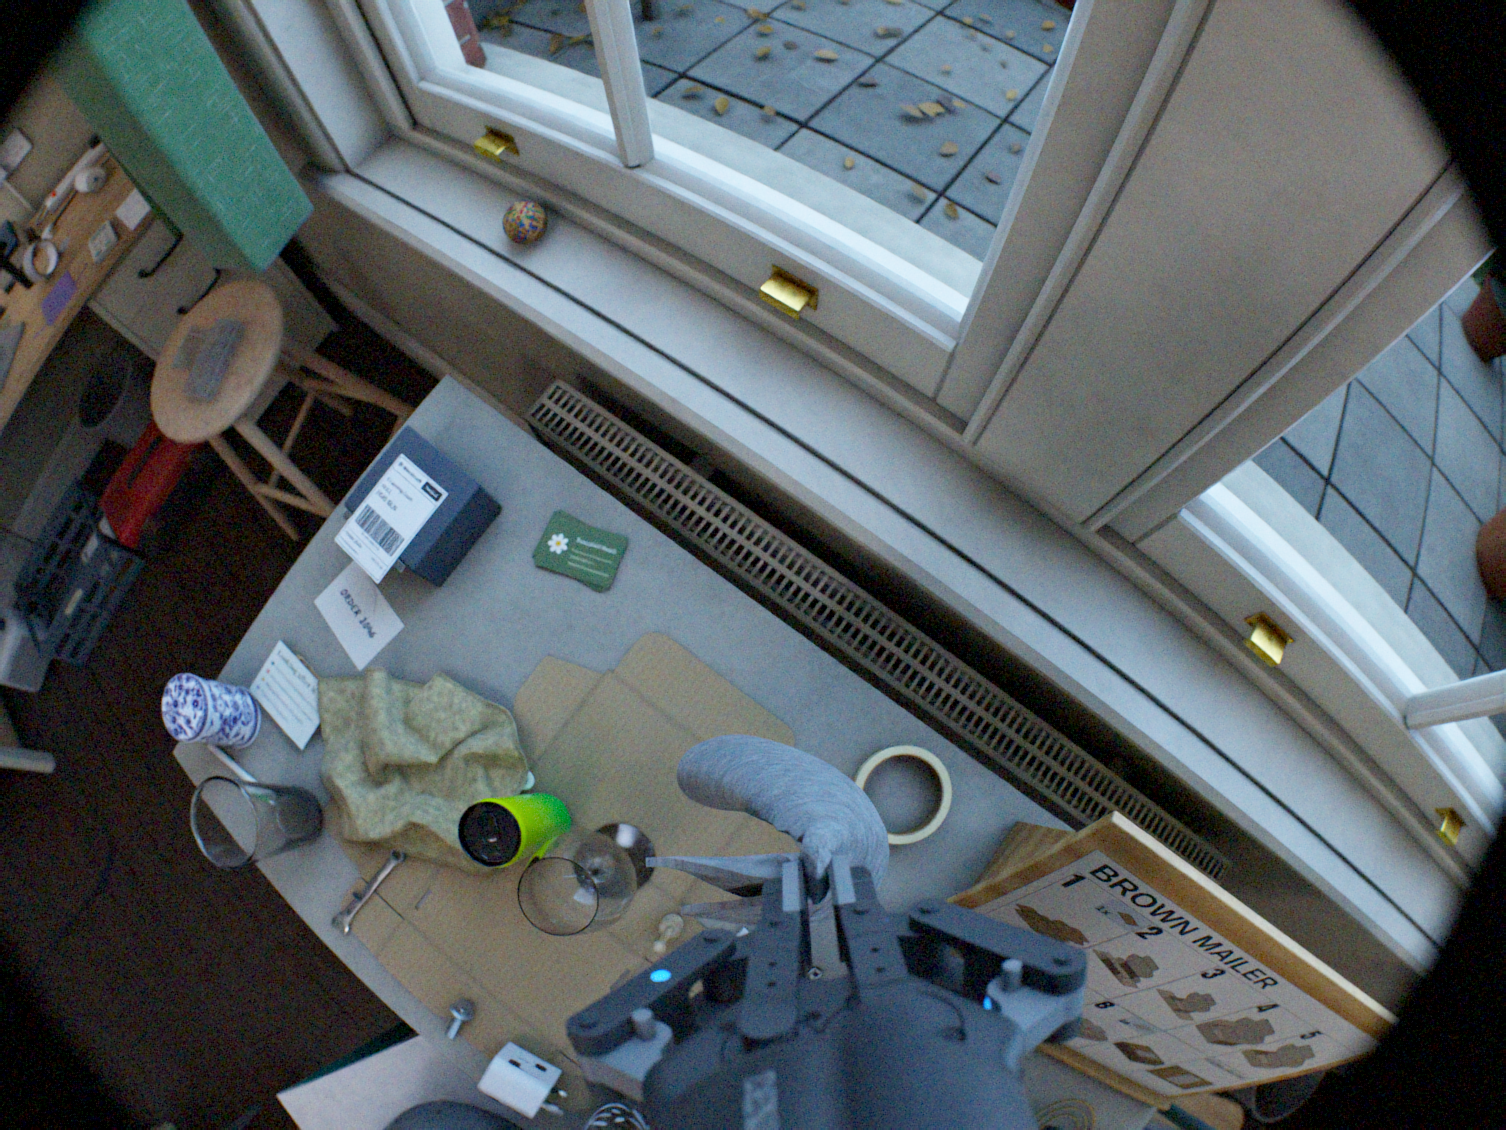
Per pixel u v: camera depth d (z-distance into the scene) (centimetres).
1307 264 24.5
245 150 63.1
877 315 57.9
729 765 42.7
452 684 71.0
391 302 138.8
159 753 146.8
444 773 69.0
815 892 21.9
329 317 171.9
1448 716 37.1
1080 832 39.5
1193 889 35.3
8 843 138.7
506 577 75.6
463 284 93.3
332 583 76.5
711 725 70.0
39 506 159.7
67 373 150.6
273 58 59.4
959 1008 13.5
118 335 162.3
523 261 73.2
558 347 90.0
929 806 66.8
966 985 16.2
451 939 64.7
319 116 70.0
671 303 70.4
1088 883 40.7
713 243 64.5
